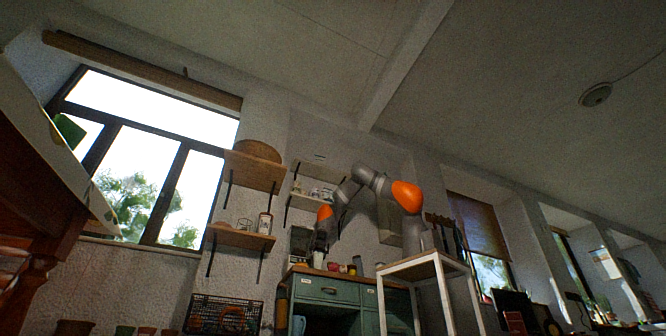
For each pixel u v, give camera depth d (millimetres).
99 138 1954
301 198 1999
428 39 1878
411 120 2693
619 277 3590
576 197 3772
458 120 2676
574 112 2551
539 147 2960
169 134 2211
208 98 2103
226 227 1374
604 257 3777
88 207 690
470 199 3528
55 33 1773
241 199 1728
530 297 2914
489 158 3136
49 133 524
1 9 1643
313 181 2341
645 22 1885
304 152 2458
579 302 2821
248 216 1693
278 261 1866
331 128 2564
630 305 3450
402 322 1540
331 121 2492
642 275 4506
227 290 1441
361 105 2557
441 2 1687
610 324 2898
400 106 2554
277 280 1801
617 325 2803
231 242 1504
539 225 3221
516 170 3308
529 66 2182
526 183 3528
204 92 2073
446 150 3046
